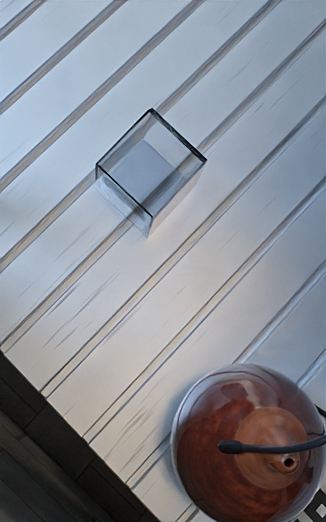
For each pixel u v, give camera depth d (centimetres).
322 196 72.1
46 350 66.2
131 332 67.3
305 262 70.5
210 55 74.0
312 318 69.4
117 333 67.2
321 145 73.2
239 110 74.4
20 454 109.4
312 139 73.2
